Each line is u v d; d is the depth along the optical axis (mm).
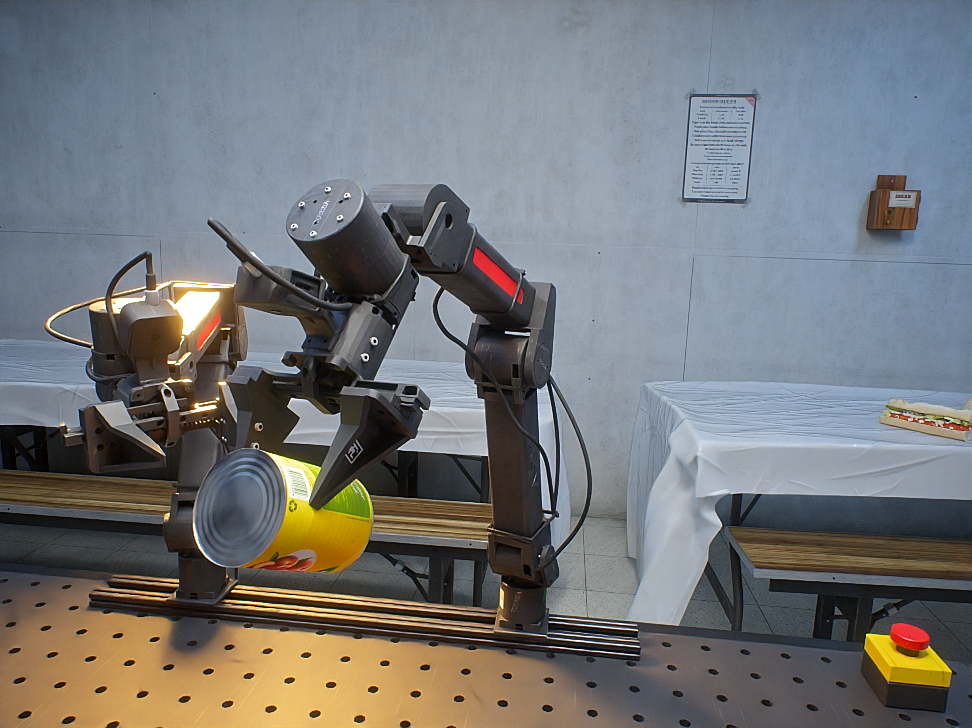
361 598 971
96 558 2638
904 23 2727
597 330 3065
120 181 3199
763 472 1825
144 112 3132
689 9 2806
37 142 3213
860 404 2336
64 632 900
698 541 1908
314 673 833
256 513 436
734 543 1931
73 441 574
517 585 891
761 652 908
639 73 2868
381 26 2953
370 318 513
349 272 498
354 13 2956
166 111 3120
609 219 2980
